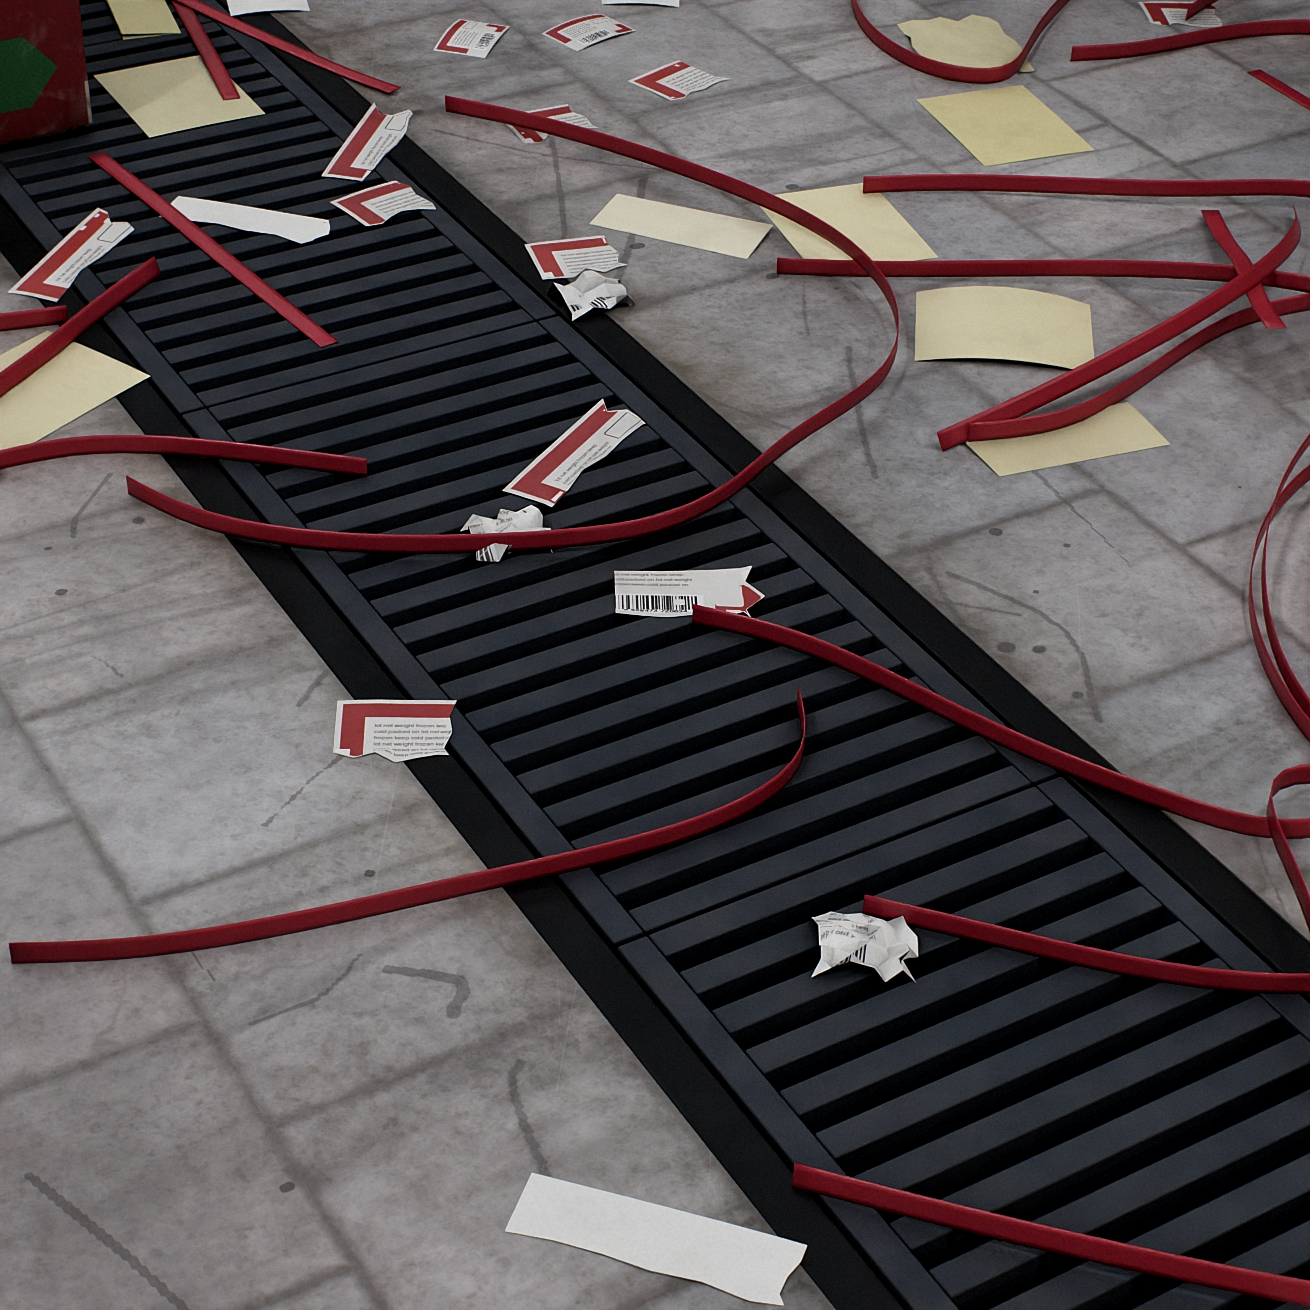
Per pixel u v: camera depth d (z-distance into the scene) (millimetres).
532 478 1428
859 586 1359
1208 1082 1079
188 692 1267
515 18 1929
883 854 1188
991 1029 1100
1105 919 1157
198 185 1709
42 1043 1076
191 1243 994
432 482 1434
